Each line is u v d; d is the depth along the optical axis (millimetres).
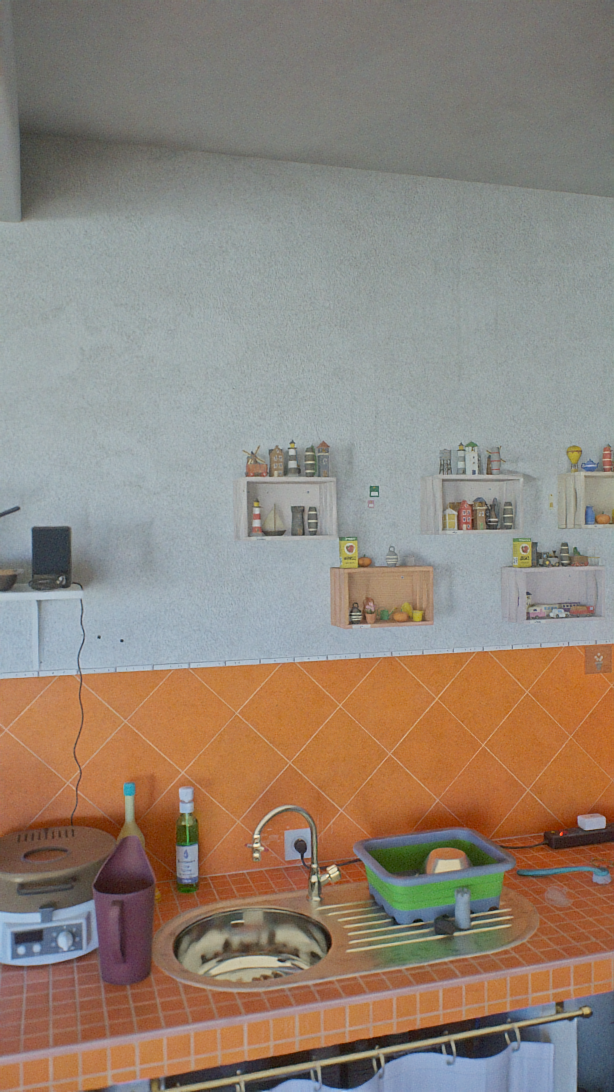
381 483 2593
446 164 2542
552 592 2753
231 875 2448
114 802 2370
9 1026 1701
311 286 2527
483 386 2686
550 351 2751
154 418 2403
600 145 2427
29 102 2140
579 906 2211
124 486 2381
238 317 2467
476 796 2679
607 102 2181
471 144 2412
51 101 2137
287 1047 1750
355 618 2447
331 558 2551
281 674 2501
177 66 1986
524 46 1923
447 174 2614
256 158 2478
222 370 2455
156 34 1857
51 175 2320
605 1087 2831
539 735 2739
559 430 2762
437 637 2648
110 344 2368
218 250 2449
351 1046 2446
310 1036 1765
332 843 2548
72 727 2337
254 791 2481
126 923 1841
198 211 2433
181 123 2264
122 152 2372
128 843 1979
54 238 2324
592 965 1951
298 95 2127
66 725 2333
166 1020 1717
